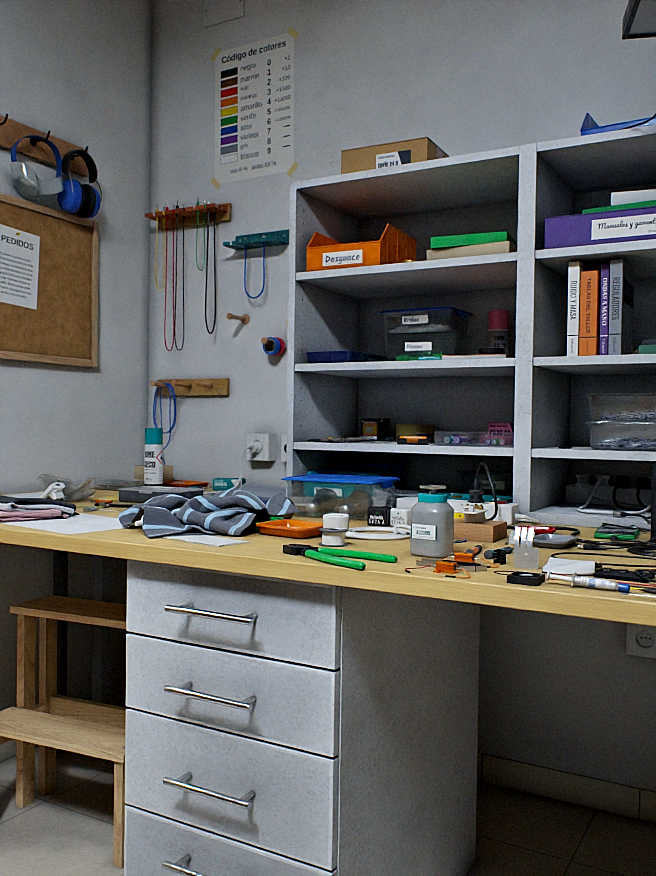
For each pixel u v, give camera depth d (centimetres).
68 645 246.7
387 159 205.1
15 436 228.1
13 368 227.0
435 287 209.6
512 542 141.3
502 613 214.6
